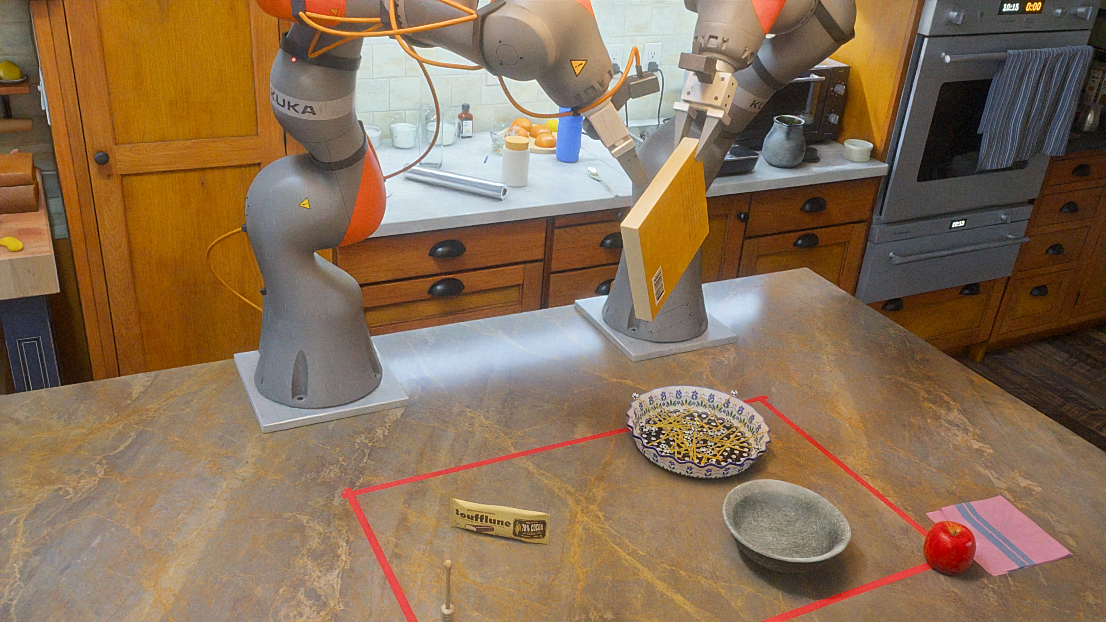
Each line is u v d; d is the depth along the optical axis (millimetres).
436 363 2018
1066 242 3813
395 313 2573
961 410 2007
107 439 1707
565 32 1267
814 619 1445
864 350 2209
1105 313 4172
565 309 2280
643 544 1564
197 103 2346
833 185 3095
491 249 2611
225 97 2370
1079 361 4013
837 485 1745
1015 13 3090
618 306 2162
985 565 1579
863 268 3345
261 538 1512
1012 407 2033
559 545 1547
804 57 1829
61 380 2729
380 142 2919
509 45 1256
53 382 2285
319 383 1796
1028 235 3681
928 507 1708
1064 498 1763
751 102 1908
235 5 2290
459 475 1688
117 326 2487
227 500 1585
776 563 1476
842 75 3180
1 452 1655
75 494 1572
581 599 1445
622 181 2810
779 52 1840
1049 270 3844
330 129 1591
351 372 1823
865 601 1487
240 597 1400
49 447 1676
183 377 1901
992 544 1625
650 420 1869
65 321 2794
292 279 1723
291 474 1657
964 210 3457
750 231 3018
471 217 2511
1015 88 3149
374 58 2870
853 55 3207
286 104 1557
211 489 1607
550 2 1251
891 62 3071
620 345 2119
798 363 2132
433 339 2107
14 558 1437
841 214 3170
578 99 1336
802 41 1812
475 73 3037
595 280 2821
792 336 2243
